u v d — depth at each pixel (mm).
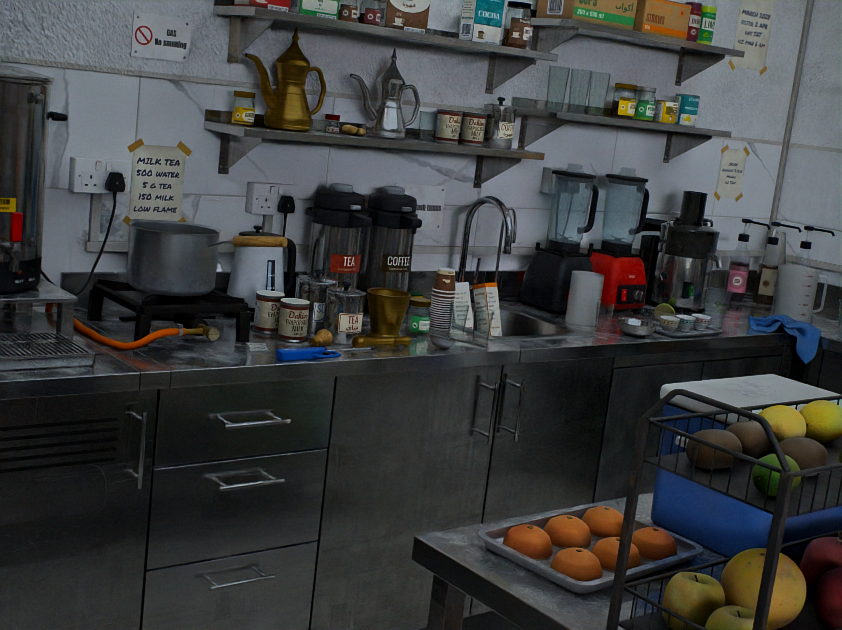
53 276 2948
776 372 3914
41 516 2398
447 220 3701
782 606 1428
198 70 3068
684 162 4342
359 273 3266
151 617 2614
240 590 2749
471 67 3625
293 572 2834
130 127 2987
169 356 2592
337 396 2800
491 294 3555
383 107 3289
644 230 4288
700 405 1789
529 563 1609
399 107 3304
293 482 2775
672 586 1434
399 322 3007
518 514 3284
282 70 3075
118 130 2969
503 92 3727
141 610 2606
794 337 3881
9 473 2335
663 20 3831
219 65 3101
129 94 2966
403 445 2963
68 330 2627
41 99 2499
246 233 3094
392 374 2890
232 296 3087
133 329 2811
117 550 2524
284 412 2715
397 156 3526
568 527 1724
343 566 2928
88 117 2914
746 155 4558
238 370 2577
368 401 2862
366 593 2996
